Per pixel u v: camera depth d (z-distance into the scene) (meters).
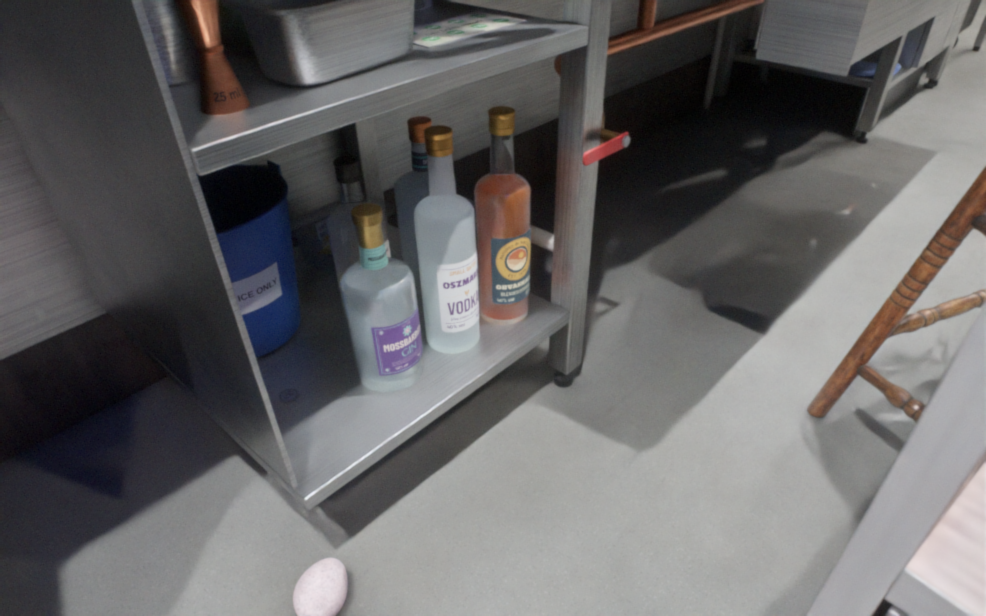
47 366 0.939
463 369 0.850
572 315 0.957
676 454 0.945
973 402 0.150
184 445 0.973
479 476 0.919
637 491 0.894
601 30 0.719
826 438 0.964
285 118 0.486
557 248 0.904
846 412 1.006
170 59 0.539
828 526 0.843
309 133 0.505
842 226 1.469
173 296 0.637
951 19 1.937
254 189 0.888
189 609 0.766
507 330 0.913
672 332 1.170
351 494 0.898
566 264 0.907
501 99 1.398
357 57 0.559
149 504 0.888
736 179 1.667
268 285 0.817
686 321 1.195
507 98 1.410
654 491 0.894
